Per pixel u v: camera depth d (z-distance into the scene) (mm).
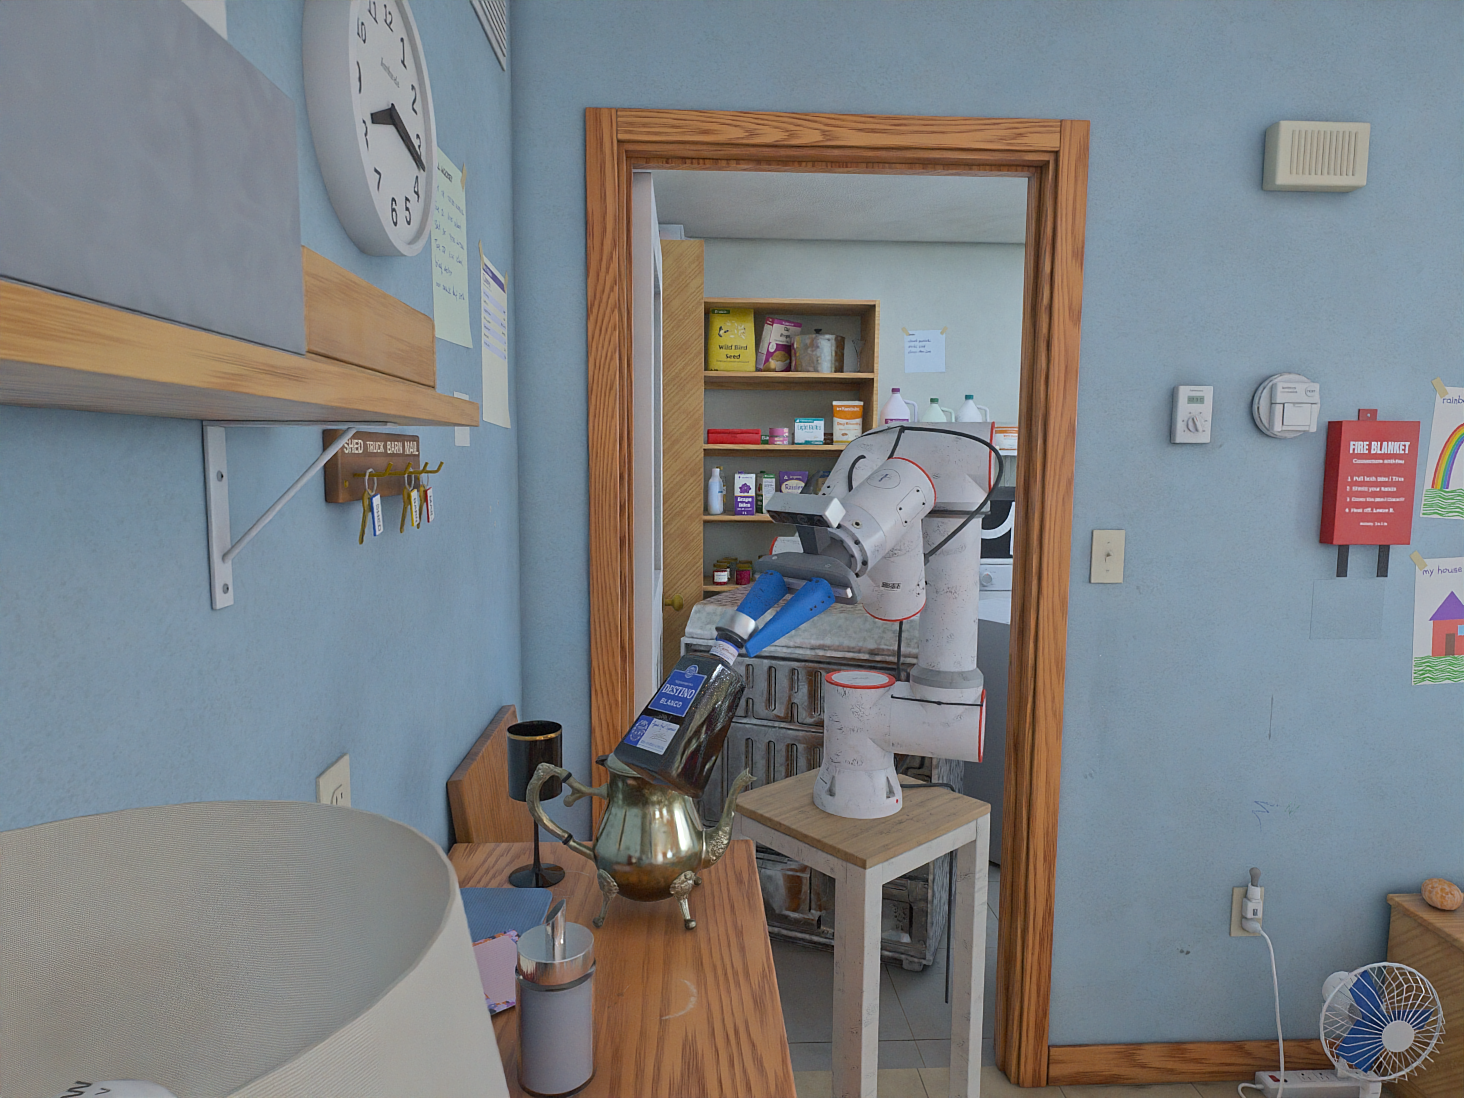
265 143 395
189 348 313
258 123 388
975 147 1797
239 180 372
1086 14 1796
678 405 2943
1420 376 1905
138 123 303
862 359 4265
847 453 1395
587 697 1890
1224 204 1848
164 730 591
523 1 1742
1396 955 1985
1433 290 1887
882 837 1372
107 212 287
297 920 337
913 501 1010
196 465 629
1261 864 2002
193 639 626
